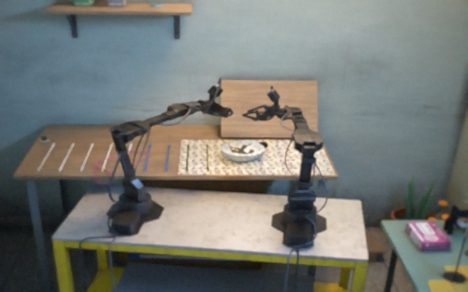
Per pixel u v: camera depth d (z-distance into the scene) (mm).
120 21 3001
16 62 3084
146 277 2760
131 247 2339
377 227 3660
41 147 2940
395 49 3127
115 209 2543
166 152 2916
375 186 3531
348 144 3389
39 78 3130
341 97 3247
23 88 3153
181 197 2672
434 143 3406
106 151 2912
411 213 3344
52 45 3047
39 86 3151
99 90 3175
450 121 3341
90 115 3242
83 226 2426
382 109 3291
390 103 3275
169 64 3121
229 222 2479
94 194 2681
